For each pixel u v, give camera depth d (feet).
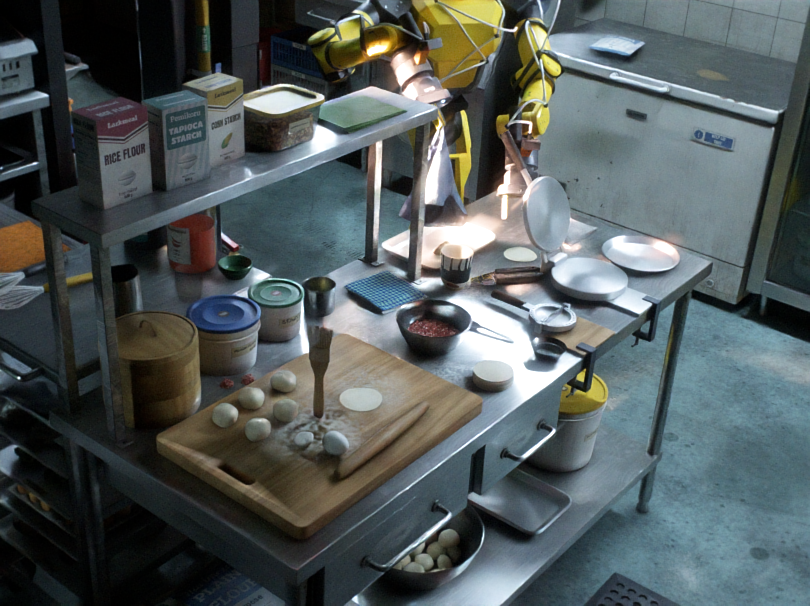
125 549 9.148
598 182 15.218
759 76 14.417
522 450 8.028
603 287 8.986
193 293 8.462
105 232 6.314
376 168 8.961
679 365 13.463
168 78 9.524
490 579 9.084
